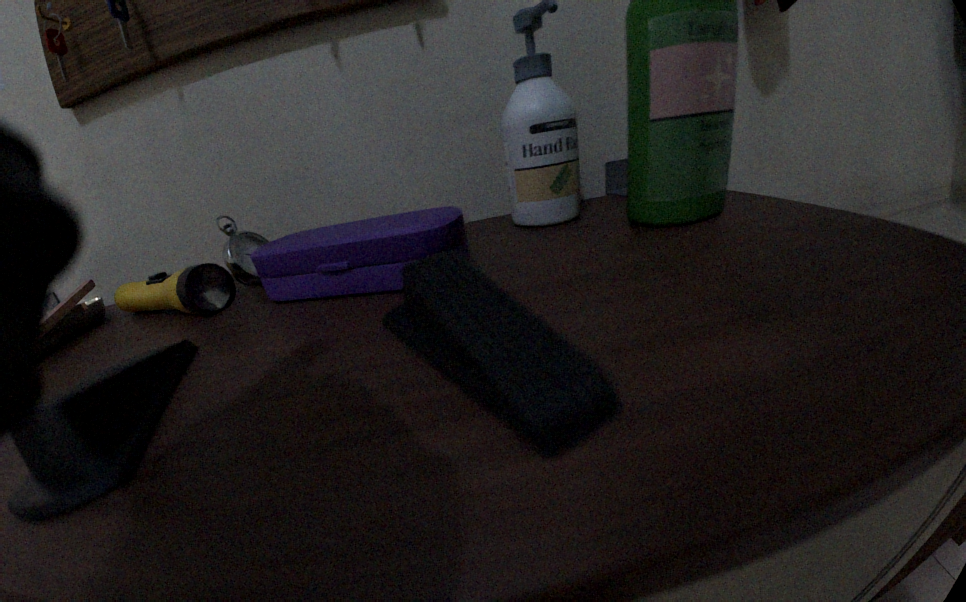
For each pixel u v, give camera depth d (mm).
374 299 205
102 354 212
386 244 192
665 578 59
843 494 56
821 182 393
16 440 87
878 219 172
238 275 271
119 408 116
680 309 131
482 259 236
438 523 72
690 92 185
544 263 206
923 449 56
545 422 83
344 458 94
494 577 60
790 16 305
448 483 81
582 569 58
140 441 110
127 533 78
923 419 61
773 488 62
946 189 412
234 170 334
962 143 376
